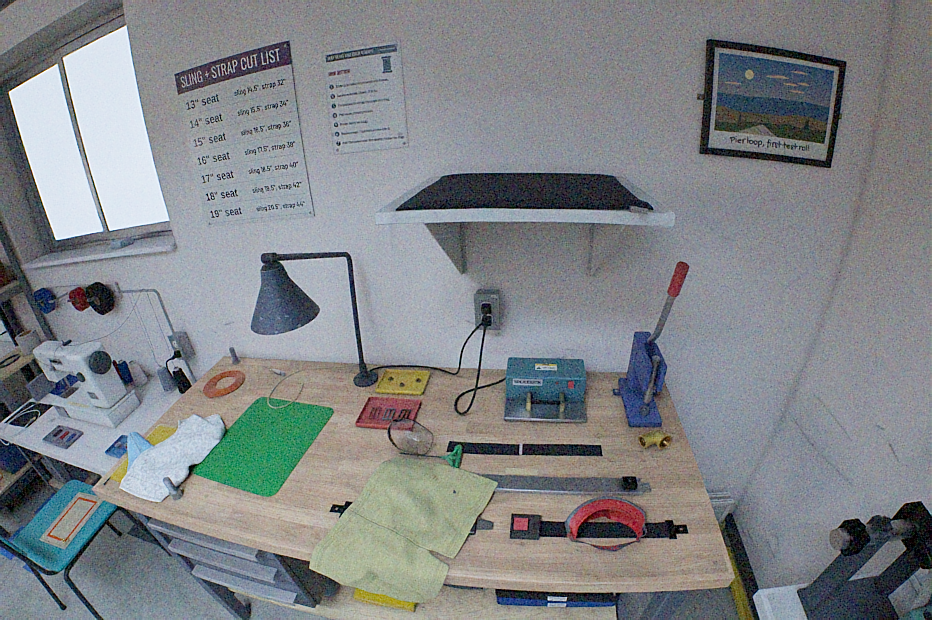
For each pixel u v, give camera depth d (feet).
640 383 3.288
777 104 2.604
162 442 3.211
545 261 3.620
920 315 2.242
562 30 2.615
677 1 2.368
